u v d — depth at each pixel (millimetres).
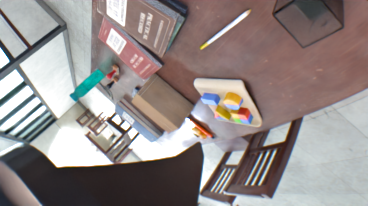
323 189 1204
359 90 256
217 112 585
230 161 2250
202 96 605
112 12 710
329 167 1082
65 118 7218
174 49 643
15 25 3555
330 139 1010
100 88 1507
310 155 1210
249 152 919
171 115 702
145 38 653
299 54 342
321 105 338
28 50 3280
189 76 660
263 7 363
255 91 478
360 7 219
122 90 1194
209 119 707
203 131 763
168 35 565
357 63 248
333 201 1141
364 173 820
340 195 1054
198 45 556
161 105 726
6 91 3849
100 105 5491
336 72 288
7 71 3124
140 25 635
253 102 501
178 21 527
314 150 1160
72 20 3349
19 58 3184
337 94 298
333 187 1099
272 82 424
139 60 816
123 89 1172
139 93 755
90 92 5395
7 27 3520
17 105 4570
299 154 1306
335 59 282
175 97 745
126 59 894
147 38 645
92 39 1078
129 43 799
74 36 3712
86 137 6407
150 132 1138
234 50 470
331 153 1033
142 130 1222
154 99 741
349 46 253
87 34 3220
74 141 6728
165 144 1232
